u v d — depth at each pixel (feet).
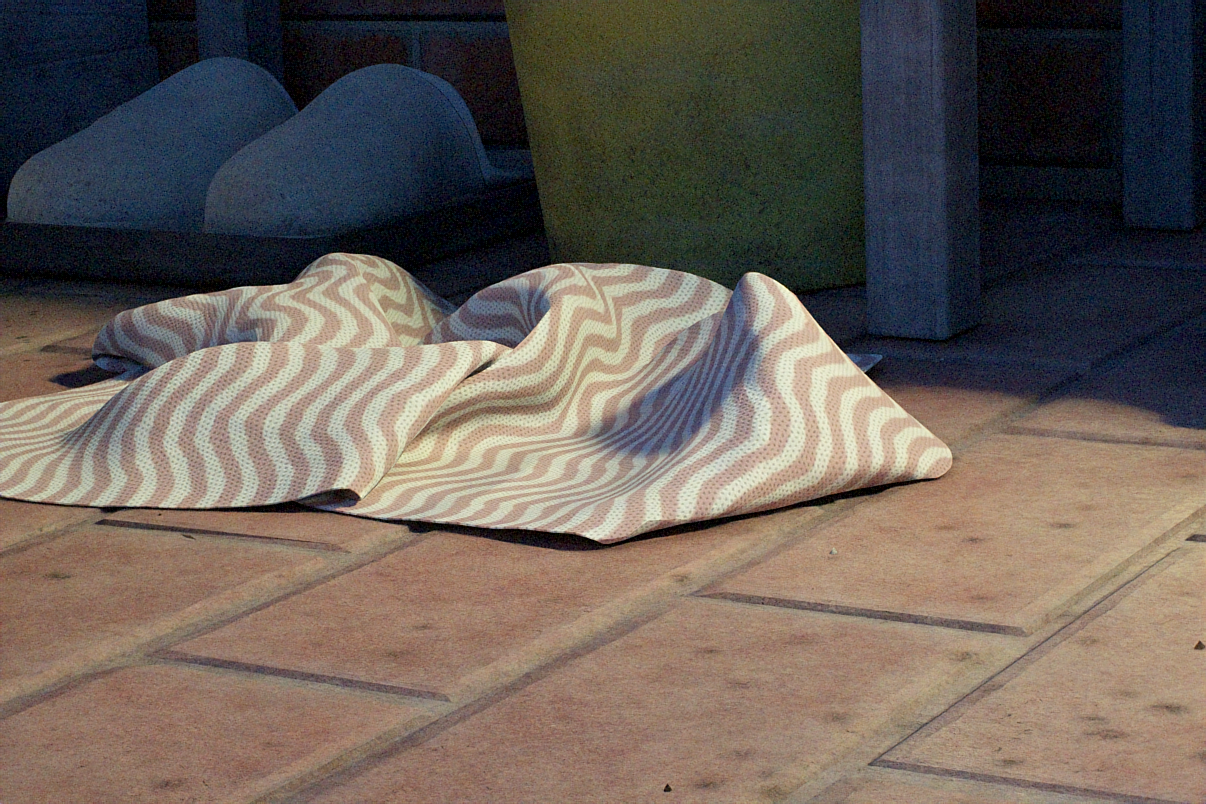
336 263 3.584
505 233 4.658
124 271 4.422
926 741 2.244
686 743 2.255
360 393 3.108
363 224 4.393
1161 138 4.475
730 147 4.032
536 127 4.222
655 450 3.094
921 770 2.189
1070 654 2.443
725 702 2.349
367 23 5.519
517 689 2.403
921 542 2.802
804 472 2.923
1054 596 2.604
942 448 3.068
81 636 2.607
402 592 2.709
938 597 2.617
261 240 4.276
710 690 2.380
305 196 4.344
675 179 4.061
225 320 3.496
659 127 4.041
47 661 2.536
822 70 4.018
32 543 2.933
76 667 2.532
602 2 4.016
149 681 2.468
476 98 5.415
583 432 3.301
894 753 2.220
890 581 2.674
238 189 4.355
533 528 2.851
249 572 2.796
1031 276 4.183
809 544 2.811
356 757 2.276
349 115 4.560
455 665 2.483
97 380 3.716
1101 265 4.248
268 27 5.383
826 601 2.620
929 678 2.389
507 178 4.814
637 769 2.202
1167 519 2.846
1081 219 4.673
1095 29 4.785
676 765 2.207
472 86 5.415
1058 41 4.816
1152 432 3.206
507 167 5.020
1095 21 4.770
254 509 3.039
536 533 2.898
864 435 2.975
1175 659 2.418
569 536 2.882
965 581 2.664
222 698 2.416
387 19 5.490
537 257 4.507
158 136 4.653
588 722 2.313
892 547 2.789
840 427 2.960
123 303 4.281
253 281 4.301
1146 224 4.516
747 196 4.055
